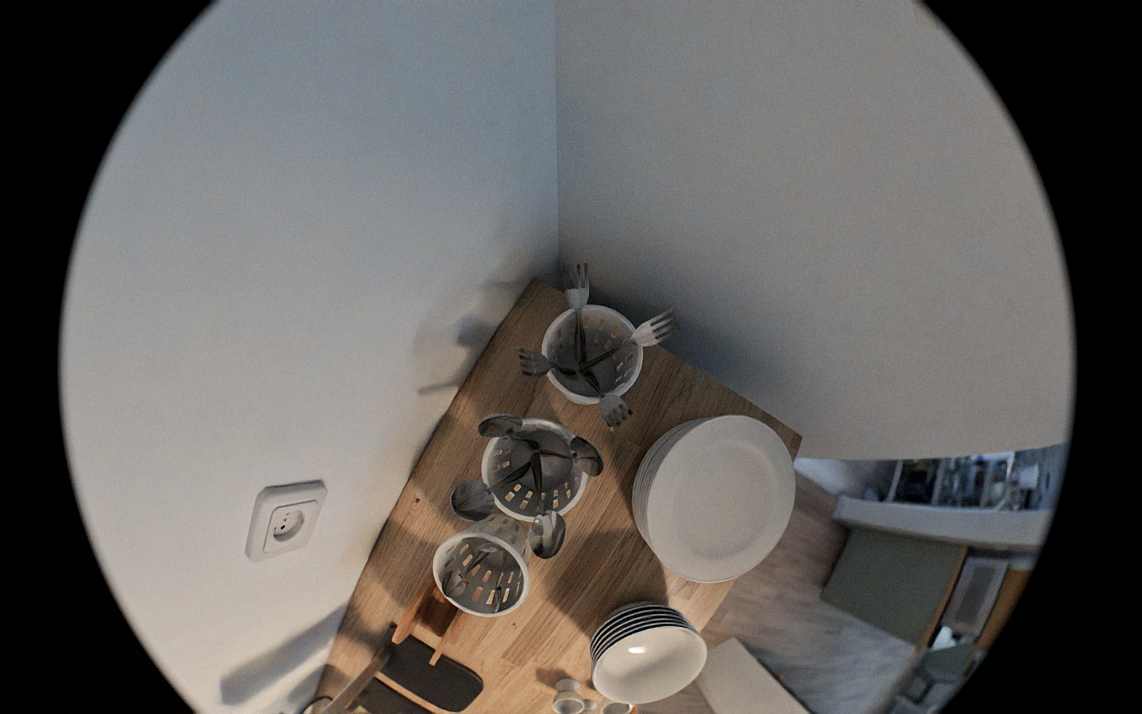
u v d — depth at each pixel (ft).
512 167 0.842
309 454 0.614
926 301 0.515
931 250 0.396
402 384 0.951
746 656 2.798
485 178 0.764
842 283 0.766
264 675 0.367
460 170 0.653
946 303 0.444
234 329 0.306
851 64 0.217
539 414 1.426
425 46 0.311
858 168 0.425
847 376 1.119
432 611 1.145
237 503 0.377
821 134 0.429
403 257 0.661
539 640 1.153
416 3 0.215
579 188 1.159
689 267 1.251
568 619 1.189
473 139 0.614
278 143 0.226
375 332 0.703
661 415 1.430
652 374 1.475
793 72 0.337
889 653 2.554
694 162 0.766
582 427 1.415
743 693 2.093
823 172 0.515
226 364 0.308
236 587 0.347
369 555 1.234
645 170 0.903
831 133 0.406
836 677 2.734
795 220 0.714
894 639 2.702
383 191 0.486
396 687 0.991
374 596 1.167
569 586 1.235
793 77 0.349
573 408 1.434
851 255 0.655
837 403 1.352
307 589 0.722
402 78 0.333
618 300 1.909
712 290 1.295
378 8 0.178
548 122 0.832
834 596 2.948
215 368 0.285
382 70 0.288
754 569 3.763
